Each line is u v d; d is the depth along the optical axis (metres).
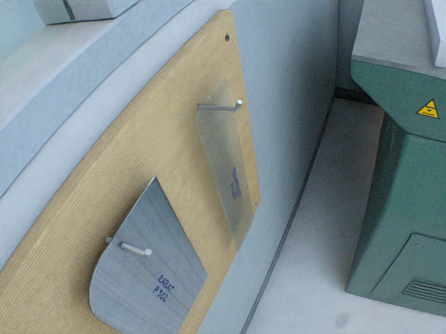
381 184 0.841
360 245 1.016
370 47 0.494
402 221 0.654
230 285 0.769
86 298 0.280
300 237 1.317
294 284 1.192
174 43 0.350
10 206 0.210
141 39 0.291
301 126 1.089
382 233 0.721
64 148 0.249
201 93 0.394
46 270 0.230
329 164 1.529
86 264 0.273
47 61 0.232
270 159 0.819
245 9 0.491
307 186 1.472
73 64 0.229
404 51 0.475
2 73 0.243
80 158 0.268
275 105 0.755
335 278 1.174
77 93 0.241
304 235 1.320
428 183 0.576
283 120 0.851
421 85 0.465
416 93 0.481
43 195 0.238
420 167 0.569
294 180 1.192
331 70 1.511
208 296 0.587
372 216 0.873
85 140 0.269
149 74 0.326
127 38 0.274
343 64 1.635
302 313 1.112
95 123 0.275
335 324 1.058
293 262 1.252
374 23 0.546
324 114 1.564
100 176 0.270
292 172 1.121
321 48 1.158
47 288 0.233
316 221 1.350
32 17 0.363
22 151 0.206
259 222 0.868
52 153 0.239
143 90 0.316
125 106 0.306
